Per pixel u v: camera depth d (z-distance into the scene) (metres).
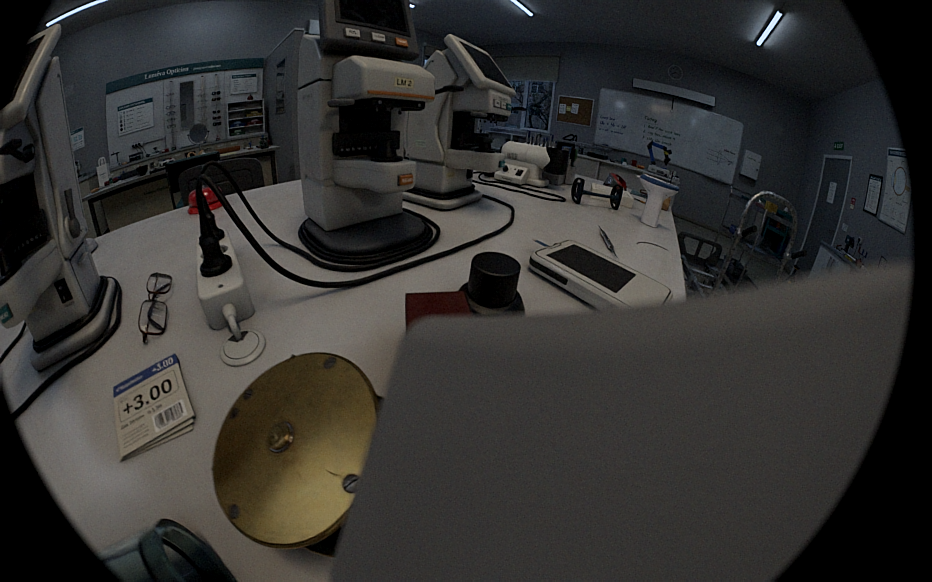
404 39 0.325
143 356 0.144
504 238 0.463
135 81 1.567
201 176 0.186
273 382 0.116
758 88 2.144
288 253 0.360
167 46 1.740
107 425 0.067
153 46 1.559
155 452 0.080
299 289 0.287
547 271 0.335
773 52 1.186
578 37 4.022
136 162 1.881
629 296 0.270
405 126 0.569
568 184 1.022
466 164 0.551
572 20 3.330
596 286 0.287
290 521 0.054
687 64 3.015
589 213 0.662
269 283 0.289
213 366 0.168
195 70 2.247
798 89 1.344
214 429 0.120
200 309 0.224
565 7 2.926
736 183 3.073
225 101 2.828
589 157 3.442
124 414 0.084
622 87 4.081
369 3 0.280
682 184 3.874
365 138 0.363
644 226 0.617
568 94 4.880
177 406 0.118
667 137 3.809
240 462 0.075
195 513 0.061
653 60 3.445
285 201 0.585
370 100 0.277
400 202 0.469
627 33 3.134
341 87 0.288
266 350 0.199
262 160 2.160
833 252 0.827
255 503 0.059
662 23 2.317
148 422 0.093
